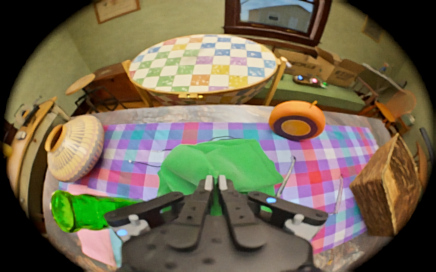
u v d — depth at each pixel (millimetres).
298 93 923
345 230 162
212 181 120
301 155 287
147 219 63
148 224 63
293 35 898
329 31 712
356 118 368
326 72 908
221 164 182
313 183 247
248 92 520
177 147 231
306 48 1015
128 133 320
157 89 434
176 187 187
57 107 571
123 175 255
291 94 944
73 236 126
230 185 118
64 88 907
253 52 452
